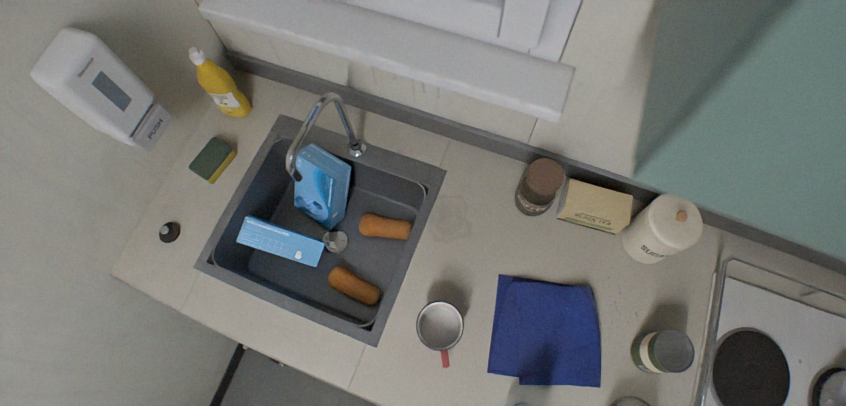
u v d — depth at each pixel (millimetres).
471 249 900
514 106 656
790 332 810
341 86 986
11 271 643
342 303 1002
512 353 815
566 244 902
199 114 1020
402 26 699
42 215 685
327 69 952
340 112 833
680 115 289
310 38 694
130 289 964
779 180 282
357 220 1080
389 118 1022
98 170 783
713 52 256
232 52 1030
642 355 765
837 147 232
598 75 665
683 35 330
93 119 659
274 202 1075
